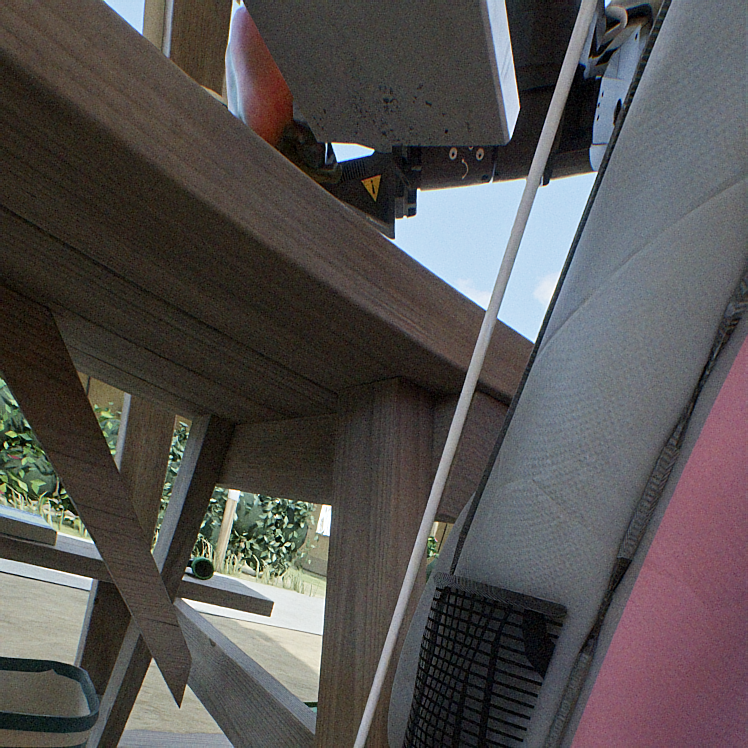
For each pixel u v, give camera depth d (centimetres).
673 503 18.0
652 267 18.0
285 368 51.4
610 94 53.0
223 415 83.0
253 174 30.8
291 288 35.5
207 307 43.4
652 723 19.1
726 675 19.1
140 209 33.3
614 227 19.5
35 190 36.4
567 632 18.9
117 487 66.6
